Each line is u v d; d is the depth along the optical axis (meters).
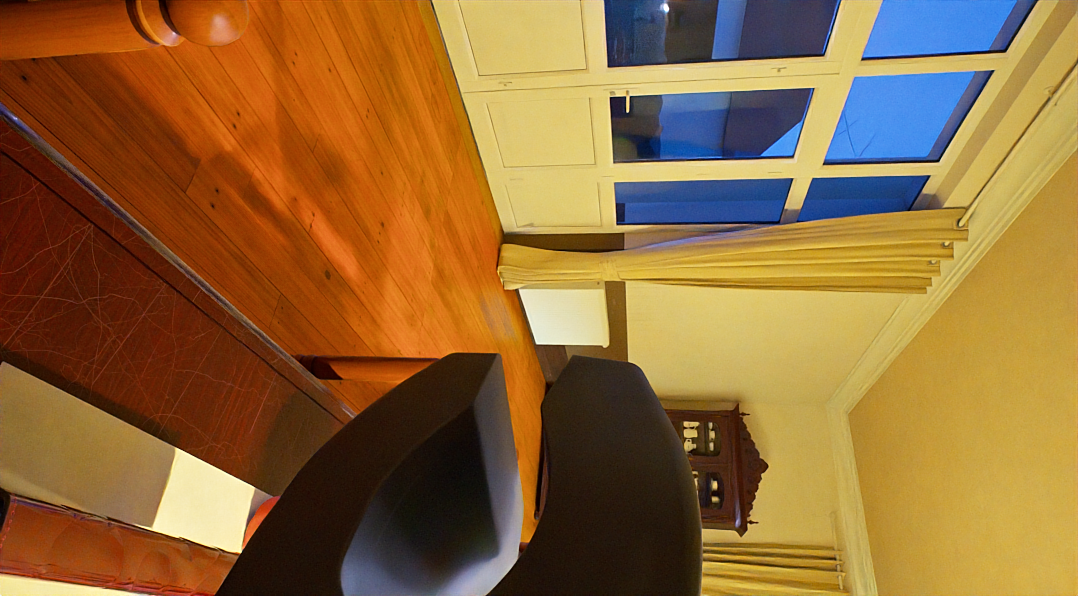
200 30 0.326
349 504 0.099
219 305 0.480
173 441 0.432
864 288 4.521
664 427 0.114
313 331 2.060
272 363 0.551
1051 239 3.405
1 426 0.314
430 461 0.116
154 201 1.372
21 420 0.324
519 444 5.606
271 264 1.820
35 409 0.332
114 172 1.265
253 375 0.524
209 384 0.469
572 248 4.770
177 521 0.435
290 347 1.923
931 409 4.806
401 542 0.111
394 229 2.738
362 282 2.425
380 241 2.591
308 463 0.109
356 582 0.095
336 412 0.669
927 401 4.875
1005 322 3.831
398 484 0.108
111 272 0.380
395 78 2.730
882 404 5.791
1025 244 3.634
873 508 5.989
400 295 2.813
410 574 0.116
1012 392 3.756
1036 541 3.527
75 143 1.175
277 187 1.846
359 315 2.401
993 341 3.961
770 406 7.116
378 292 2.575
